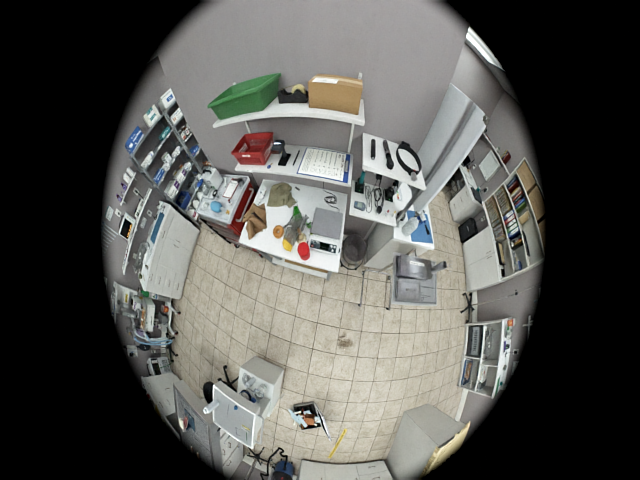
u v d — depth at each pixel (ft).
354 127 2.253
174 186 4.110
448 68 0.734
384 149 2.035
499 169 3.061
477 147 4.838
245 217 3.303
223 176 3.961
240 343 4.525
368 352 4.586
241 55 1.192
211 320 4.720
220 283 5.483
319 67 1.468
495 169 3.332
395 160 2.014
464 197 5.698
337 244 3.144
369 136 2.243
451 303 5.029
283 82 1.717
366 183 3.354
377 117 1.955
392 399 3.538
